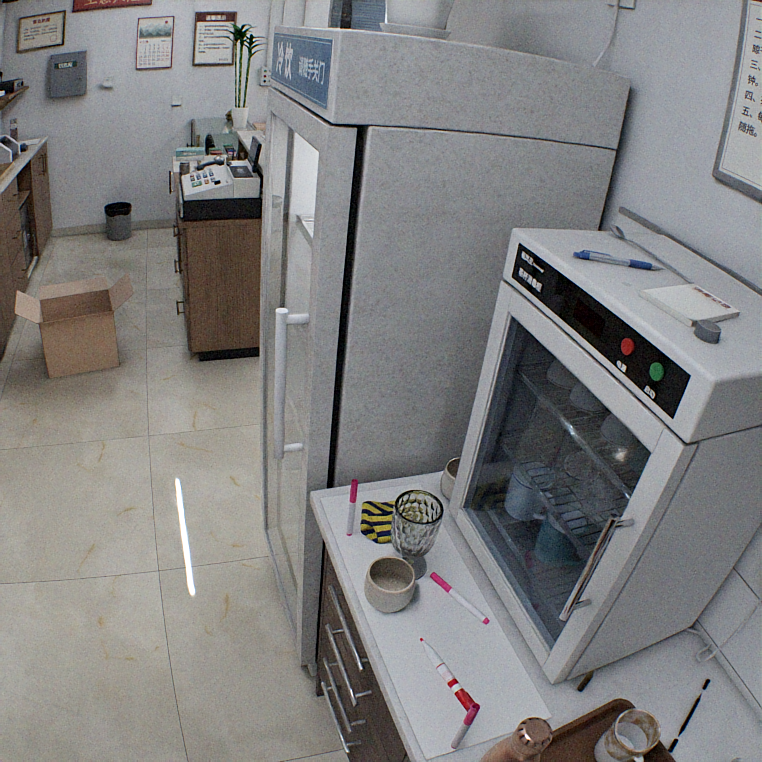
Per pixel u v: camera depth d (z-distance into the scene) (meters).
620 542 0.711
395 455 1.307
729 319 0.698
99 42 3.888
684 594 0.855
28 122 4.018
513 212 1.069
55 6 3.565
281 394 1.166
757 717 0.797
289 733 1.578
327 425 1.200
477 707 0.716
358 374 1.156
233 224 2.840
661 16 0.901
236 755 1.489
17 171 3.196
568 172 1.058
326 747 1.552
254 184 2.789
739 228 0.852
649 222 1.041
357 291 1.057
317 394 1.151
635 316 0.663
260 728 1.579
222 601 1.962
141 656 1.721
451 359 1.211
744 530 0.810
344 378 1.154
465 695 0.845
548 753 0.773
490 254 1.104
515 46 1.369
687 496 0.665
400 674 0.887
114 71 4.069
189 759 1.449
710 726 0.796
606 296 0.706
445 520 1.196
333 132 0.888
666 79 0.936
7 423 2.578
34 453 2.439
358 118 0.887
